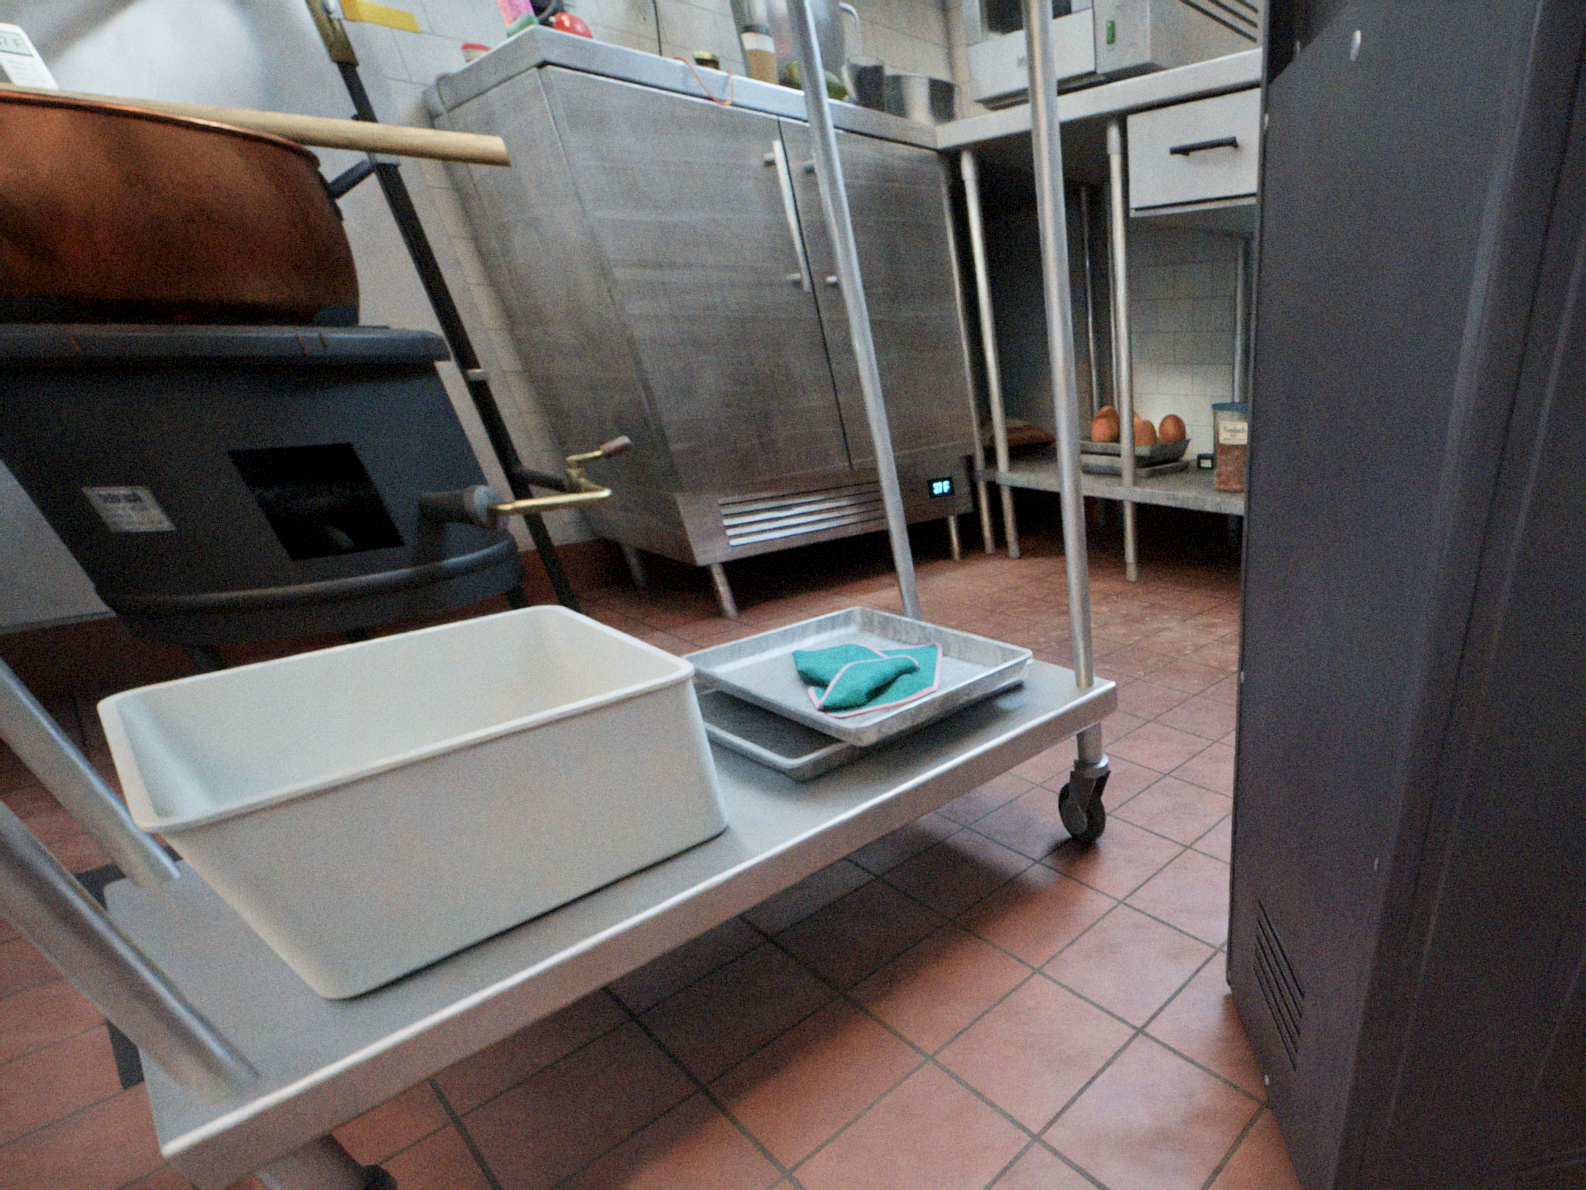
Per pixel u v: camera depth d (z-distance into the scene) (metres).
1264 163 0.432
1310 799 0.467
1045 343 2.696
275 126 1.099
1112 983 0.787
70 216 0.946
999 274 2.689
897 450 2.014
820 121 0.759
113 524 1.064
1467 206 0.253
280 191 1.085
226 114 1.070
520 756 0.480
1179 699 1.423
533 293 1.663
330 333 1.104
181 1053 0.378
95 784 0.523
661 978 0.796
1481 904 0.389
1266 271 0.447
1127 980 0.791
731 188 1.548
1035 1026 0.738
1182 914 0.883
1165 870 0.957
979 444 2.263
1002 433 2.195
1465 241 0.256
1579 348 0.259
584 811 0.521
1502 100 0.228
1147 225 2.297
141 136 0.961
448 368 1.740
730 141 1.524
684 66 1.432
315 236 1.134
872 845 1.008
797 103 1.598
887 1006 0.761
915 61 2.367
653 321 1.509
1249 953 0.666
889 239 1.835
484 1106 0.662
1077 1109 0.657
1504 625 0.308
